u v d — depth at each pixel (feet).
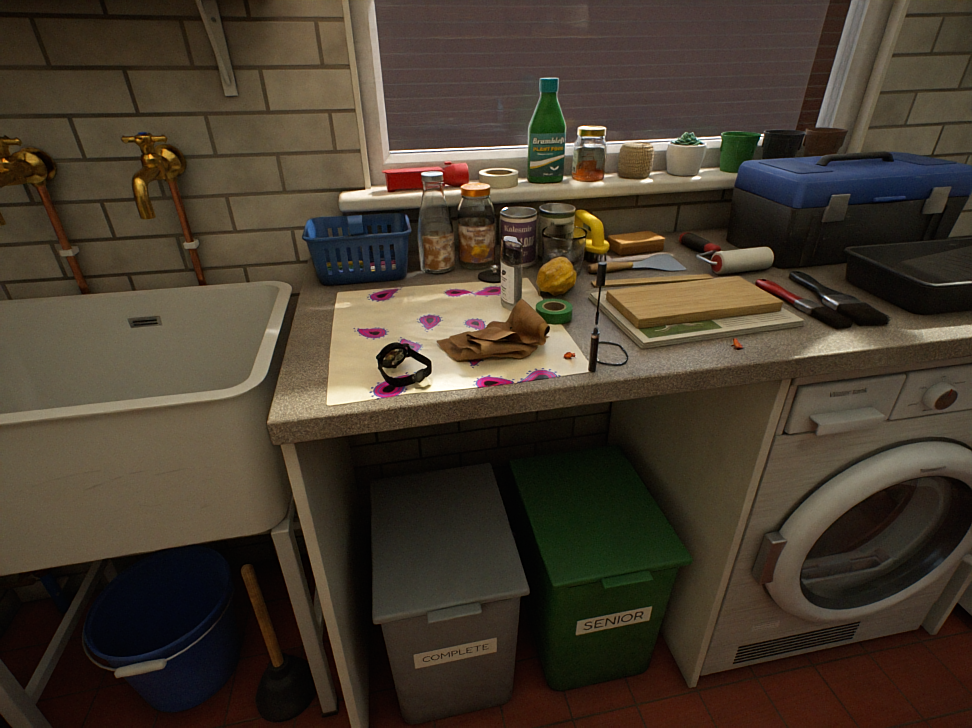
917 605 4.345
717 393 3.363
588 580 3.450
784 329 2.861
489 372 2.499
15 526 2.705
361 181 3.731
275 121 3.452
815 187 3.355
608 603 3.672
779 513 3.392
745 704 4.083
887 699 4.121
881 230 3.618
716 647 4.045
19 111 3.175
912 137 4.441
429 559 3.578
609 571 3.487
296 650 4.464
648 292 3.058
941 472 3.260
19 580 4.304
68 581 4.875
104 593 3.997
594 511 3.935
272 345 2.957
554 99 3.615
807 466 3.223
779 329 2.861
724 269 3.477
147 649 4.332
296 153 3.565
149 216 3.008
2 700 3.273
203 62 3.232
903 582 3.901
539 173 3.814
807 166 3.597
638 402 4.490
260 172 3.577
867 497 3.258
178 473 2.737
